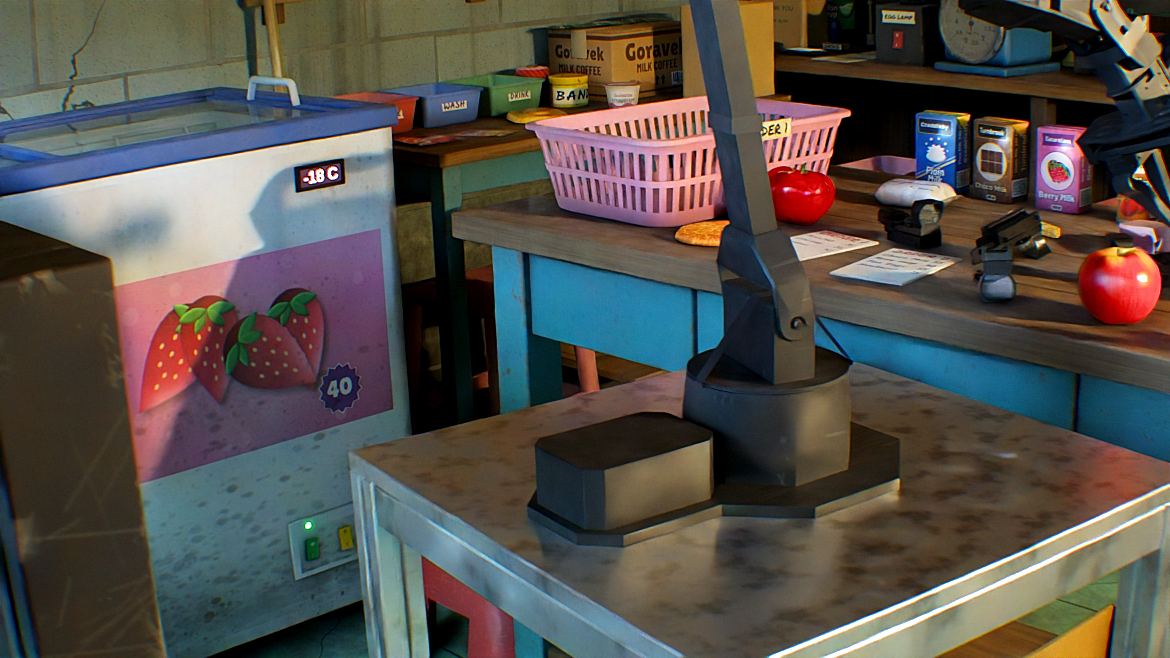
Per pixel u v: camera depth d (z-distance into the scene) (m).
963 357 1.447
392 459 1.214
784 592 0.958
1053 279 1.506
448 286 2.705
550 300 1.878
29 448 0.372
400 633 1.252
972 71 3.060
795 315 1.094
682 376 1.400
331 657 2.398
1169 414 1.287
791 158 1.884
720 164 1.120
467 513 1.103
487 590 1.077
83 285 0.376
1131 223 1.612
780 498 1.087
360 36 3.028
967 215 1.815
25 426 0.370
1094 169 3.377
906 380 1.364
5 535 0.378
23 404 0.369
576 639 0.984
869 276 1.532
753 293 1.127
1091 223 1.755
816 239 1.701
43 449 0.375
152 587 0.404
